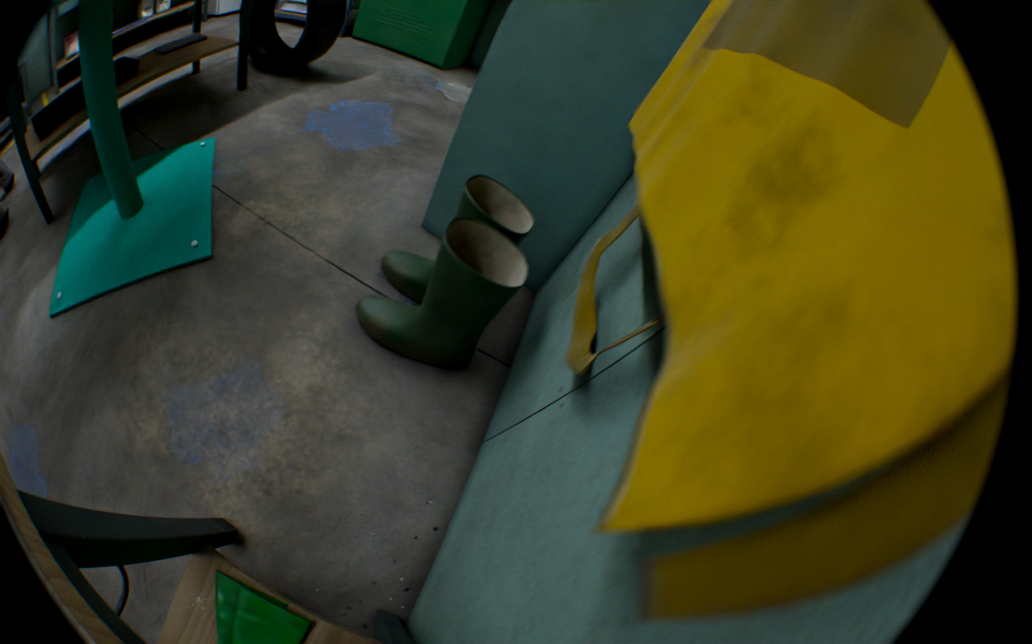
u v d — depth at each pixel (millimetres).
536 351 699
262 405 546
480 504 492
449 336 631
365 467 571
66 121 293
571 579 207
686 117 251
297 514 460
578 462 320
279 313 668
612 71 533
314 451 545
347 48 1724
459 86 1845
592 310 440
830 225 81
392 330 687
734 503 60
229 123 930
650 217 252
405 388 701
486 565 341
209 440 452
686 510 75
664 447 111
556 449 382
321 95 1249
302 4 1696
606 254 591
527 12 497
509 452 518
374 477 566
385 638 290
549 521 296
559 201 787
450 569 421
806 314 75
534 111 651
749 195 143
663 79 386
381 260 829
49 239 337
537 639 178
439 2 1574
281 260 741
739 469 68
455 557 437
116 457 304
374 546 484
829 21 69
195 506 364
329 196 923
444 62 1909
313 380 624
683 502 79
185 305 560
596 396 367
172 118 819
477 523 453
